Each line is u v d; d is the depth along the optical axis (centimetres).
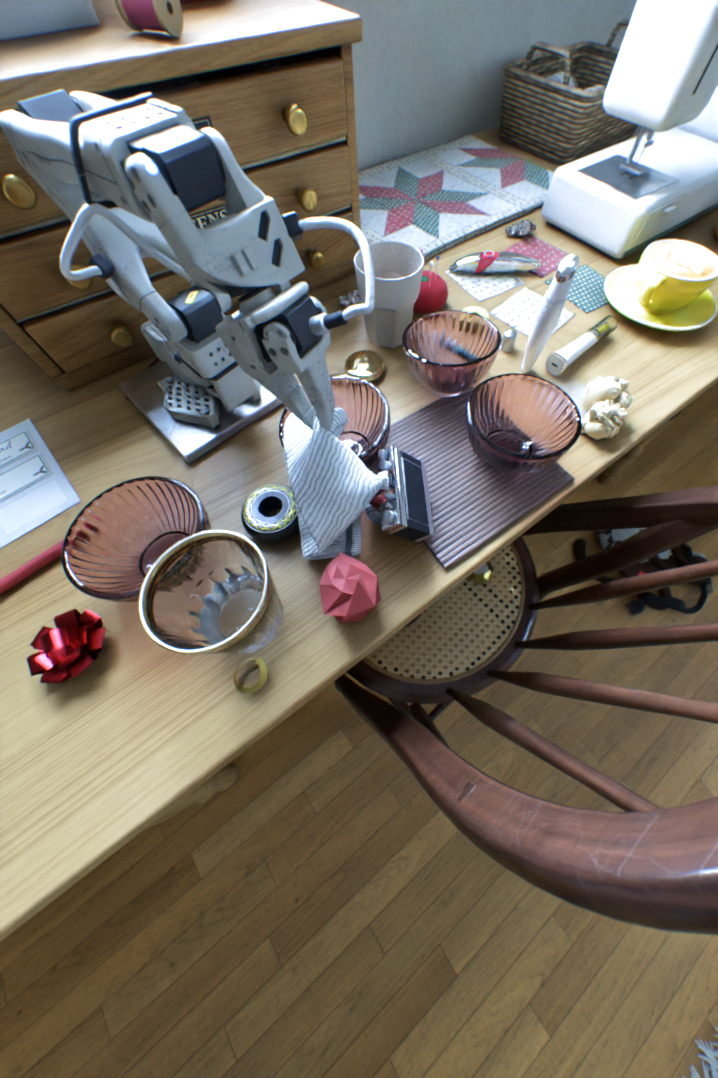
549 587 64.4
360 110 67.9
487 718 39.3
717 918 14.7
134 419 41.9
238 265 20.5
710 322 50.7
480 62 74.4
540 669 100.8
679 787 88.7
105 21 33.5
